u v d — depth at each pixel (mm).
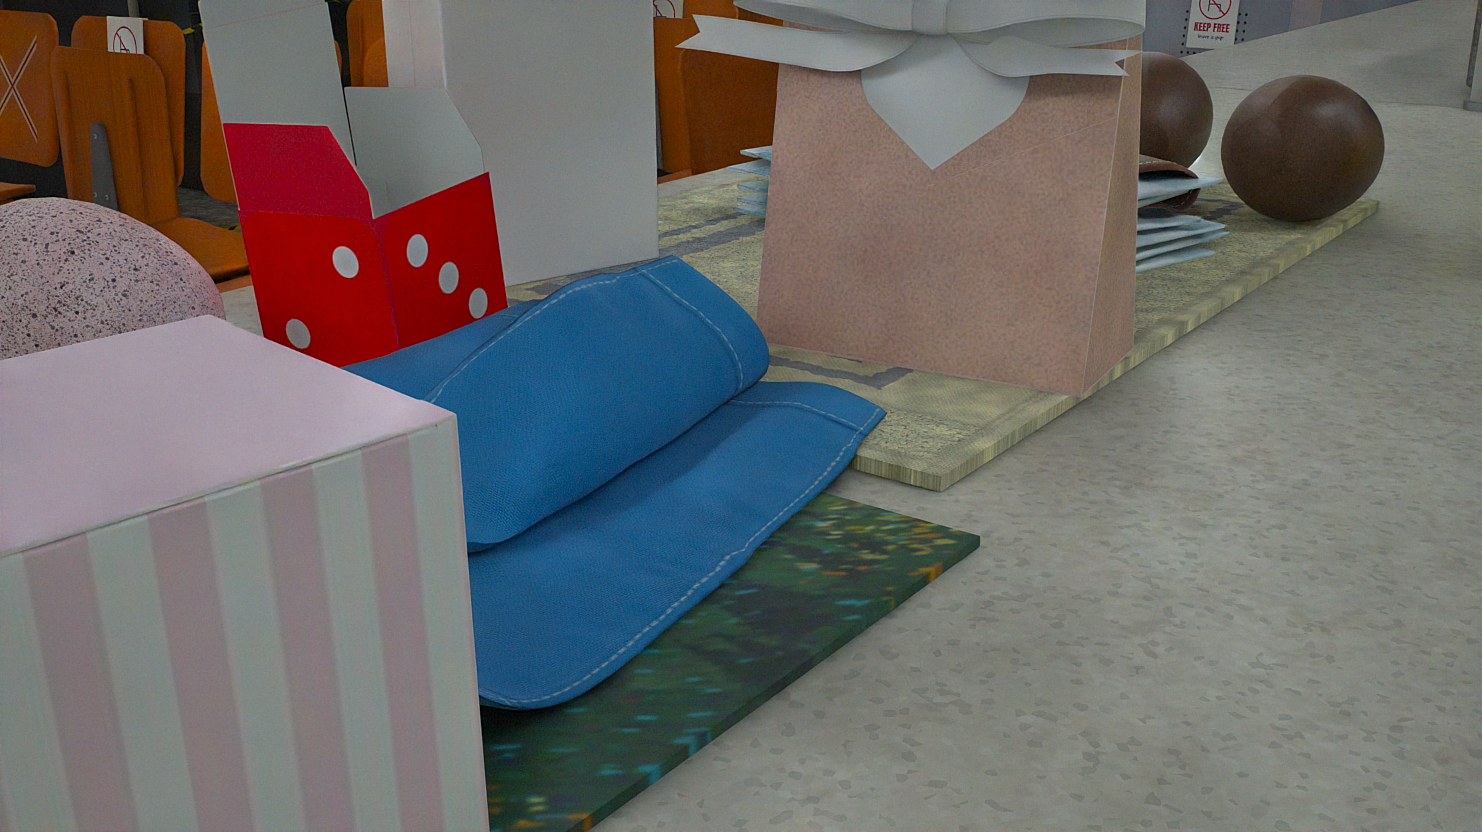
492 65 477
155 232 385
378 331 399
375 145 440
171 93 3252
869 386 402
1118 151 383
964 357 406
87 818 162
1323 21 4255
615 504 323
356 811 189
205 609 166
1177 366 430
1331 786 229
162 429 181
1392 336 458
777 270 433
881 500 338
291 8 415
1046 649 271
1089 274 386
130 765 164
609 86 508
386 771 191
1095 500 337
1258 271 519
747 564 300
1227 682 259
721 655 264
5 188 3560
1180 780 231
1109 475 351
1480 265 544
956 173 401
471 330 398
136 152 3257
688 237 574
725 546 303
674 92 3988
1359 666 264
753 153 607
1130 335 426
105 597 157
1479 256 557
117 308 365
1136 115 393
